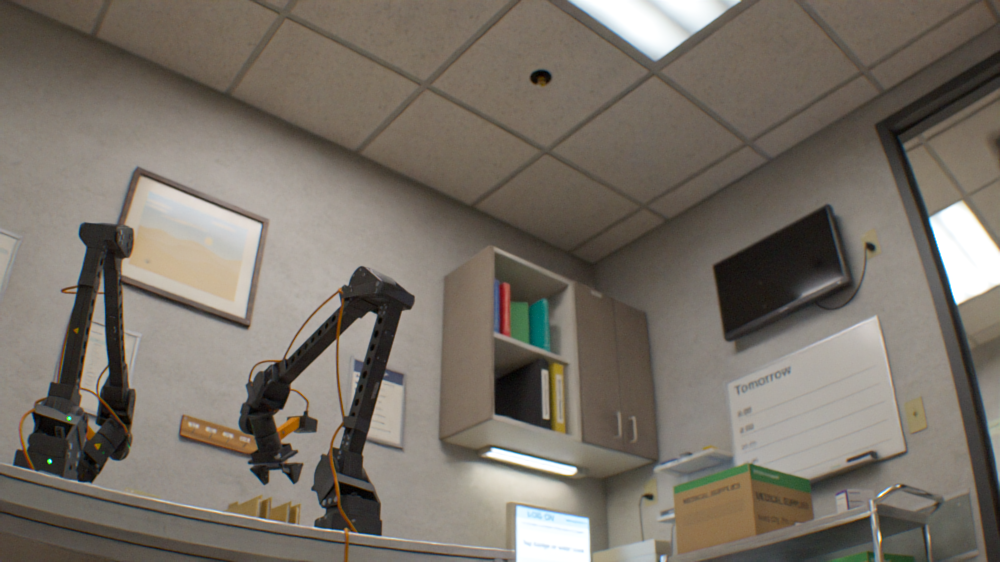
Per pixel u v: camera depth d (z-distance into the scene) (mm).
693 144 3091
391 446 2710
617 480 3296
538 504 3041
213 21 2497
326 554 1062
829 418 2546
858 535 2006
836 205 2825
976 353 4848
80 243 2221
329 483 1312
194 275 2461
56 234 2172
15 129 2185
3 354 1913
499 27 2570
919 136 2969
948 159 3079
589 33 2587
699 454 2801
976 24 2373
